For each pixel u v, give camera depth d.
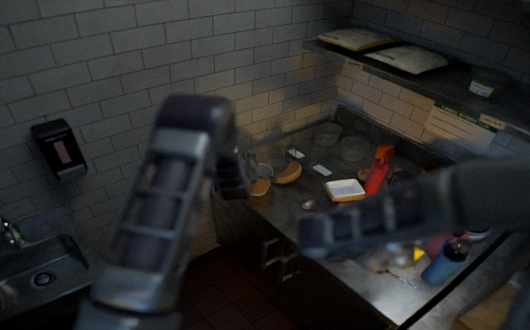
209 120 0.527
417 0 1.168
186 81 1.176
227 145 0.594
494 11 0.995
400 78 1.046
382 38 1.219
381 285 1.003
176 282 0.477
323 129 1.684
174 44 1.058
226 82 1.280
